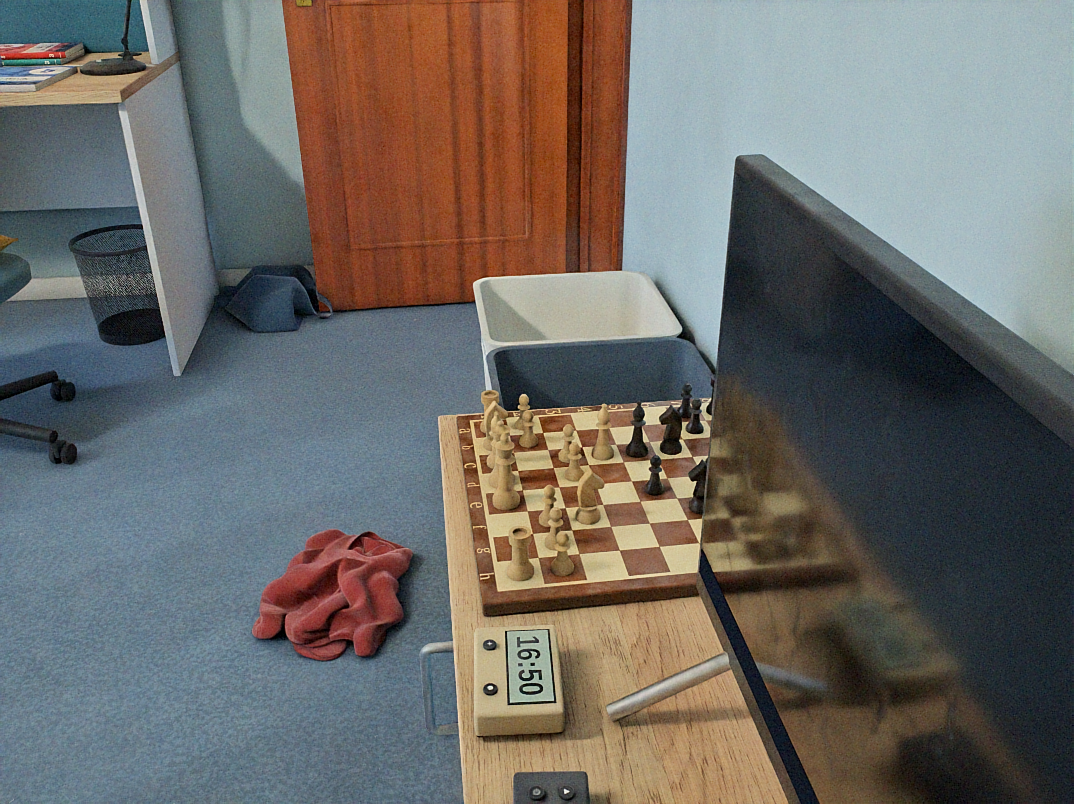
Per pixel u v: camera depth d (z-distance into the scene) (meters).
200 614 1.720
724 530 0.720
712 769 0.716
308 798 1.367
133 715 1.508
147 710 1.517
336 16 2.575
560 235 2.966
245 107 2.896
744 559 0.677
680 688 0.740
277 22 2.797
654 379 1.583
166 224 2.537
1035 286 0.699
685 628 0.854
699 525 0.966
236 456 2.207
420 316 2.939
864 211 0.962
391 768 1.414
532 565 0.898
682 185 1.626
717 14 1.382
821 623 0.544
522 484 1.036
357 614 1.664
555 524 0.922
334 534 1.889
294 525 1.963
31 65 2.541
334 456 2.205
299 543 1.908
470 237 2.922
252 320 2.821
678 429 1.082
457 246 2.929
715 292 1.478
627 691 0.787
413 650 1.635
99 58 2.651
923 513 0.421
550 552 0.928
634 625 0.858
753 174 0.610
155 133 2.487
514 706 0.733
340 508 2.017
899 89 0.877
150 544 1.908
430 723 0.962
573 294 1.841
